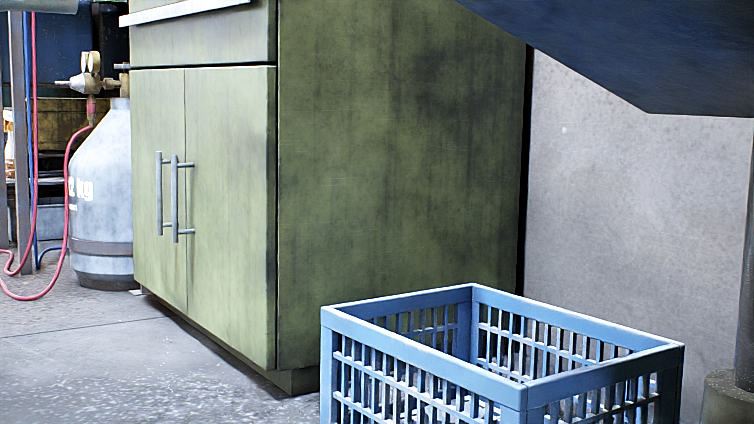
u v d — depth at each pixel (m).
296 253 1.363
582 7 0.422
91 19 2.708
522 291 1.650
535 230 1.608
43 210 2.729
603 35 0.452
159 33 1.731
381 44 1.397
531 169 1.607
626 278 1.423
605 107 1.441
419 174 1.473
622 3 0.400
